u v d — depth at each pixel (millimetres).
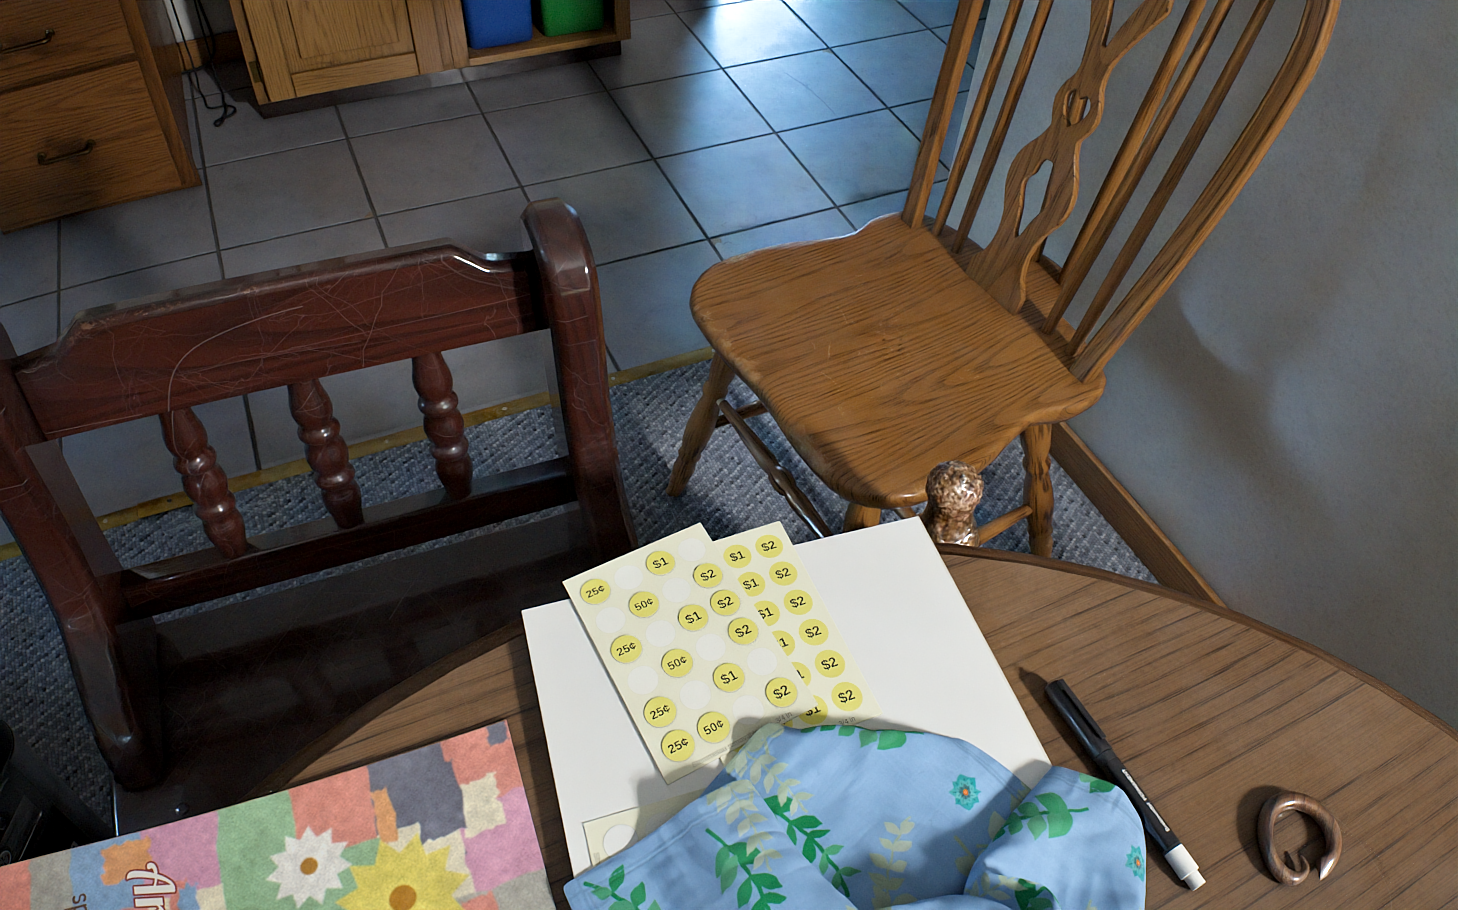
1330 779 616
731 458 1751
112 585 853
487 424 1777
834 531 1657
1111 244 1524
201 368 784
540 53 2464
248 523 1617
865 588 683
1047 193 1363
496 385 1841
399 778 591
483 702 629
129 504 1630
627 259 2101
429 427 895
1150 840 589
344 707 915
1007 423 1223
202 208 2142
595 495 932
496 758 602
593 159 2326
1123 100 1421
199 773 866
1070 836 566
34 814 942
